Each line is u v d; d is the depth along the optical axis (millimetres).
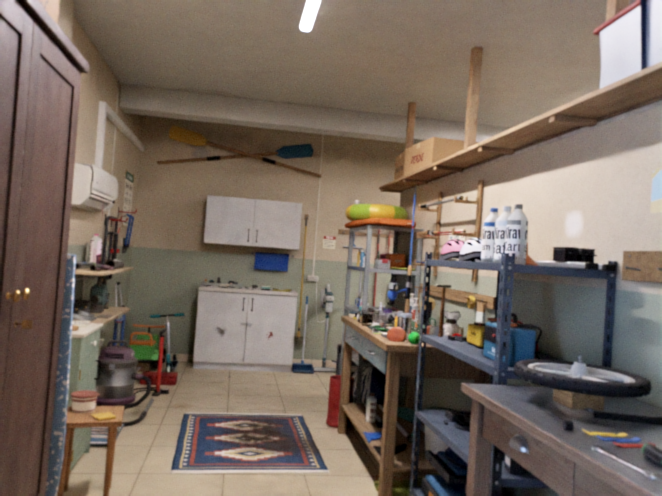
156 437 4080
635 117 2259
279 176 7025
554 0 3230
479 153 3385
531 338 2293
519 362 2013
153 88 5575
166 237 6820
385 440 3175
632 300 2195
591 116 2443
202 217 6884
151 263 6792
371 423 4000
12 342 1759
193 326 6858
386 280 7215
